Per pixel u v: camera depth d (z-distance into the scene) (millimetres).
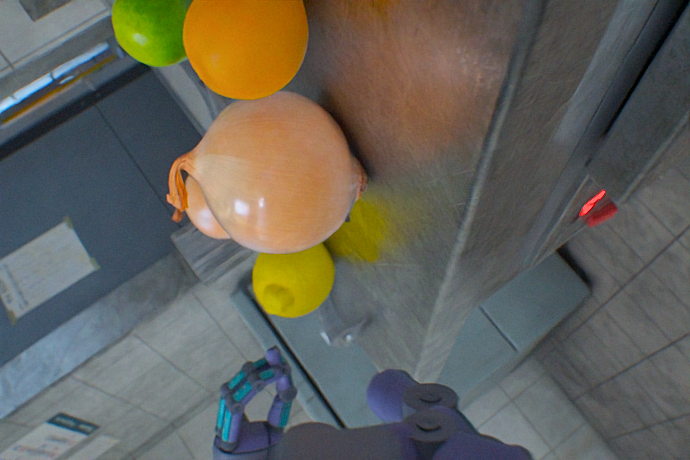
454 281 371
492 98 210
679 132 424
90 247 2394
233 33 269
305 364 2105
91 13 1060
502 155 243
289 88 401
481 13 188
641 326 2130
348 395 2070
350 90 314
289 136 323
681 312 1896
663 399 2294
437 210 310
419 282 410
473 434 135
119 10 441
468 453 130
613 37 358
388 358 681
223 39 270
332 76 324
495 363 2095
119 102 2593
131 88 2613
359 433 85
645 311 2056
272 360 535
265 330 2146
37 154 2524
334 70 316
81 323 2030
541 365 3111
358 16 258
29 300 2332
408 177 317
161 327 2161
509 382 3087
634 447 2753
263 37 272
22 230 2421
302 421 3046
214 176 332
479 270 393
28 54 1046
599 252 2082
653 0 352
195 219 682
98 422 2467
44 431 2218
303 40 287
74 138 2544
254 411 3065
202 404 3080
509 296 2166
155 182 2476
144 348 2206
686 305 1855
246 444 546
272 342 2132
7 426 2019
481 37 195
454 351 2110
